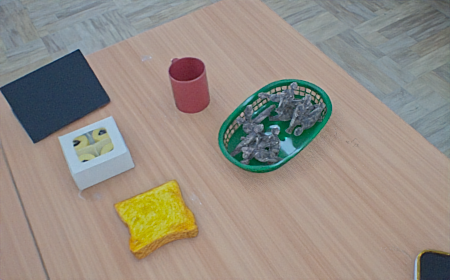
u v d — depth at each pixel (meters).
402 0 2.569
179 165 0.972
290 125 0.996
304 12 2.564
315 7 2.586
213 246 0.848
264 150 0.942
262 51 1.185
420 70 2.207
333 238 0.840
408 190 0.893
